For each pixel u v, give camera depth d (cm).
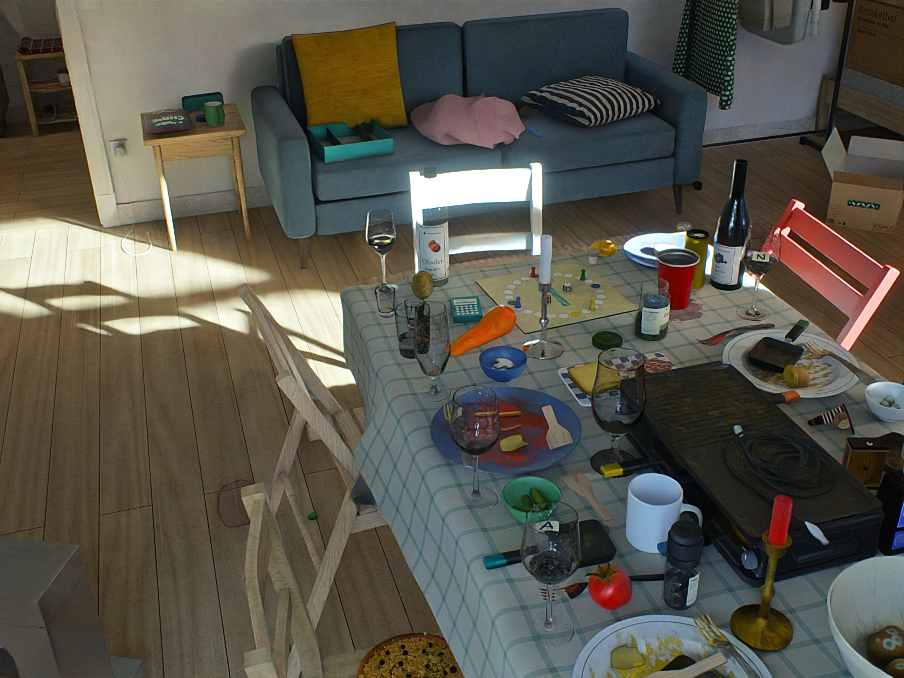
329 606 246.6
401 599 248.2
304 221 401.5
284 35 448.2
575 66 461.1
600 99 430.2
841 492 148.1
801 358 198.7
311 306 388.2
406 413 185.8
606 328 213.0
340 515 205.5
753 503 146.3
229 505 282.0
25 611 177.8
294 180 392.4
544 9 479.0
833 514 143.8
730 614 139.8
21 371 349.5
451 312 221.0
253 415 322.0
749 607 139.9
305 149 388.6
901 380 332.0
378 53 421.7
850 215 440.8
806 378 187.5
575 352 204.4
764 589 133.5
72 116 596.1
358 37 419.1
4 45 589.6
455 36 441.5
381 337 210.9
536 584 145.8
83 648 192.7
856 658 119.9
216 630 240.4
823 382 190.8
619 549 152.1
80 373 347.5
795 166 514.1
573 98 433.7
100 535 271.9
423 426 181.4
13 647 183.3
